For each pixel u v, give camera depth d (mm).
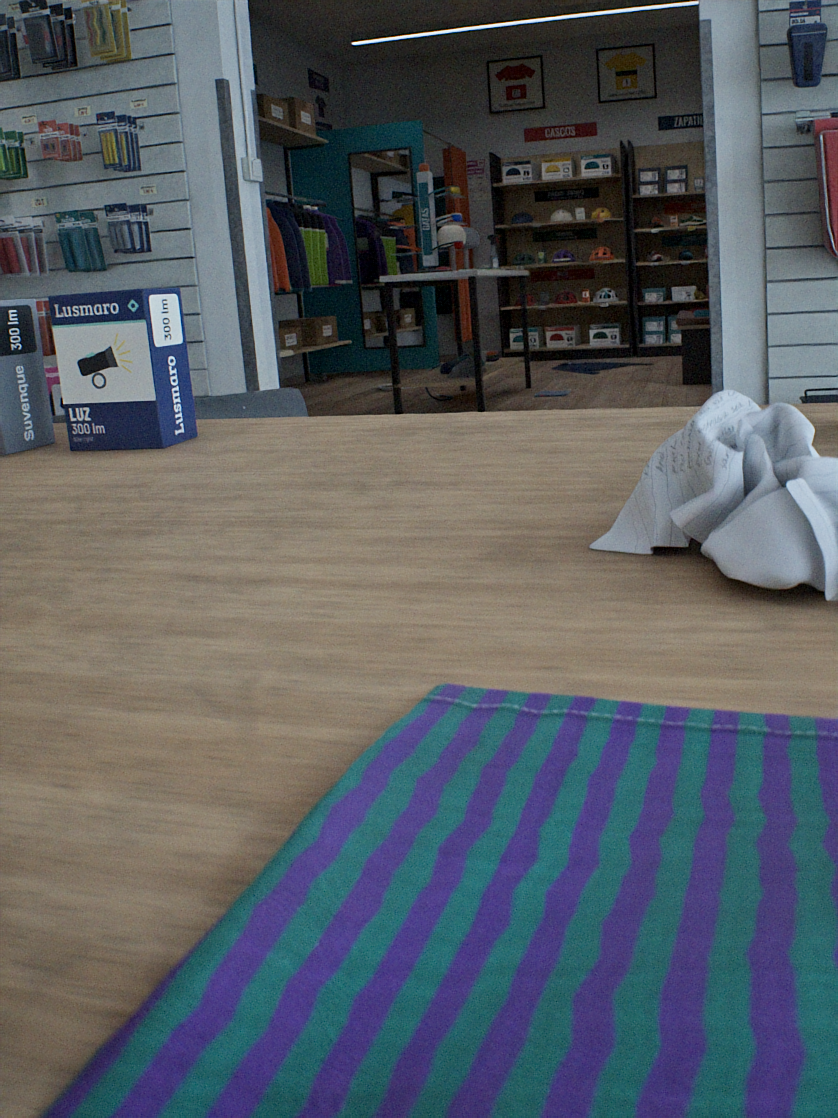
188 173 2655
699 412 326
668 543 317
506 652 243
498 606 279
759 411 324
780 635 243
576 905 134
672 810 161
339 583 309
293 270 5410
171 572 330
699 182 6826
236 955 125
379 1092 102
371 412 4779
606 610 271
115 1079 106
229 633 266
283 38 6422
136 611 289
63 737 204
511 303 7608
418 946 130
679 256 7144
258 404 2053
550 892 139
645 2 5579
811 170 2286
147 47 2590
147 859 157
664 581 293
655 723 195
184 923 140
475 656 242
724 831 152
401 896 141
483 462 509
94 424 624
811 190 2296
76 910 143
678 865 143
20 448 642
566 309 7523
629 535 338
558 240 7428
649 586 289
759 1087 90
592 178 6937
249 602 293
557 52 7164
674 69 7008
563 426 619
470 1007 114
